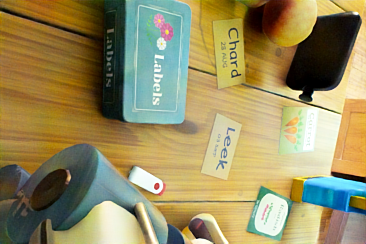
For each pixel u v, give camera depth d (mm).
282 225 744
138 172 486
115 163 473
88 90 430
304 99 624
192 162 557
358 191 658
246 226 674
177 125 524
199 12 507
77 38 410
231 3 540
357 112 2040
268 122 651
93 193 66
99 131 450
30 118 396
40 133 406
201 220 528
